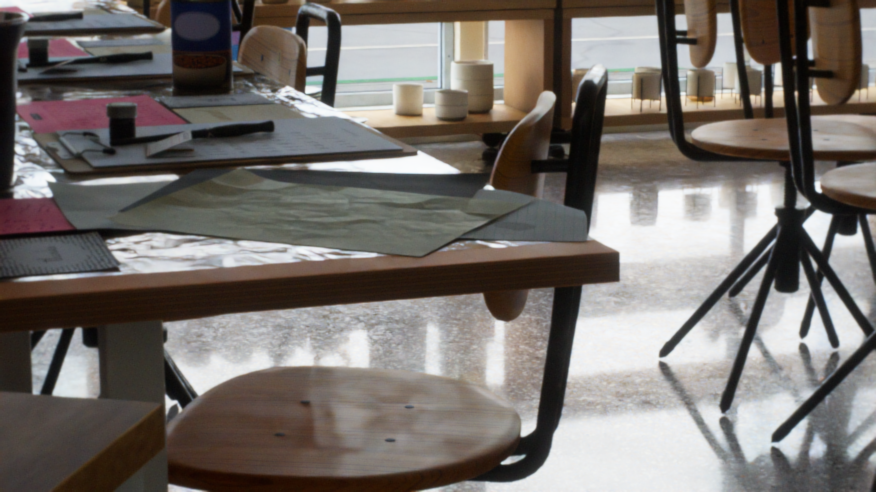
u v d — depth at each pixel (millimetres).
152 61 2536
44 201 1575
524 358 3888
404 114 6346
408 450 1933
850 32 2856
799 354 3921
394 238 1428
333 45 2629
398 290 1340
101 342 1442
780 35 3112
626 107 6558
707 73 6512
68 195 1593
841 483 3134
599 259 1388
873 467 3214
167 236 1443
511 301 1872
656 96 6454
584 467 3212
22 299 1251
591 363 3852
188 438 1979
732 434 3392
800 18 2932
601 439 3363
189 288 1288
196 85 2262
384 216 1506
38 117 2053
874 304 4345
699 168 6148
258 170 1724
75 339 4032
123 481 587
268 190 1615
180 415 2074
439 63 6748
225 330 4108
